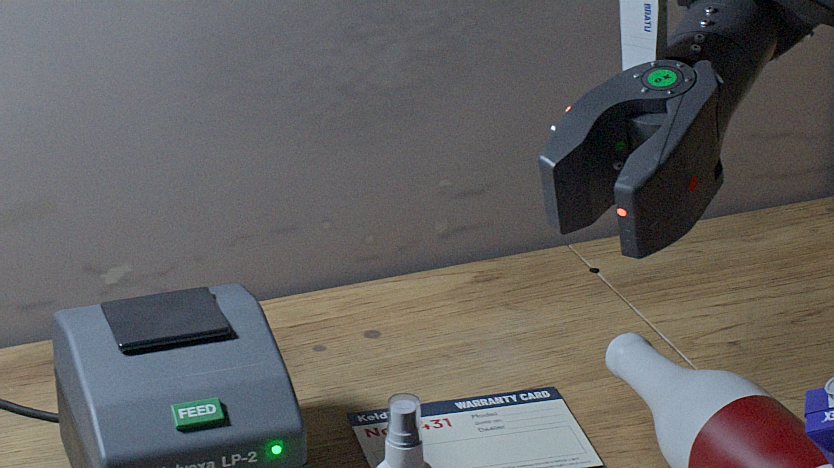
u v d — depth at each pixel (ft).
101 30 5.338
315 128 5.637
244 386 4.638
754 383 4.810
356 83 5.623
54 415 5.210
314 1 5.492
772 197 6.198
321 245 5.783
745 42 4.817
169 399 4.599
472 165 5.835
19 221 5.472
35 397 5.326
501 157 5.854
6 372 5.441
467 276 5.836
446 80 5.705
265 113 5.573
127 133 5.471
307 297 5.754
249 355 4.710
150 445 4.528
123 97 5.428
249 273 5.746
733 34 4.812
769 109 6.073
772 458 4.537
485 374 5.364
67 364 4.784
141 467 4.520
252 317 4.807
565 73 5.813
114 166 5.496
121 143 5.477
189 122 5.514
